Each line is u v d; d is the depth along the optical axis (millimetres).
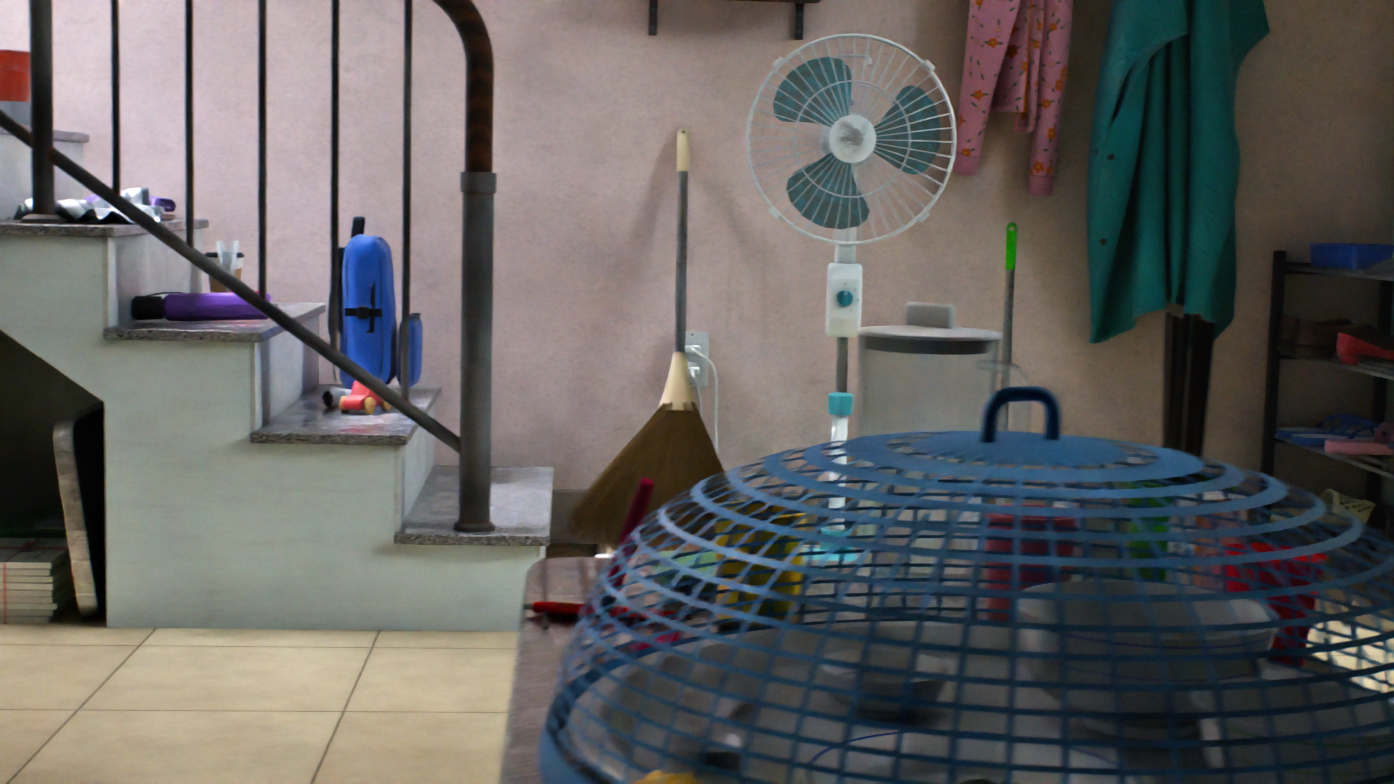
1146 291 4108
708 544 1010
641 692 973
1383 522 4021
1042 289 4247
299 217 4121
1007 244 4007
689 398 4059
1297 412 4318
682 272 4094
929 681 1179
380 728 2745
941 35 4170
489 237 3320
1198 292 4079
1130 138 4051
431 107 4114
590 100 4135
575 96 4131
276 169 4106
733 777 912
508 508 3618
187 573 3321
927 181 4203
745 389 4228
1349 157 4260
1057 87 4106
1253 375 4301
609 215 4165
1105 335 4249
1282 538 4340
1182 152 4104
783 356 4225
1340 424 4156
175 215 4103
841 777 882
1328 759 880
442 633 3340
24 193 3613
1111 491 992
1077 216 4234
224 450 3302
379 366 3839
